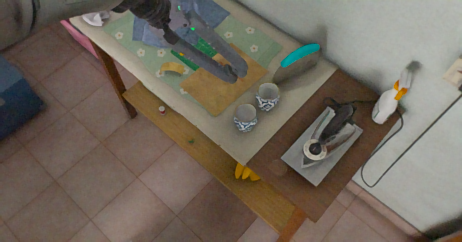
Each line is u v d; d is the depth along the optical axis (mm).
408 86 1033
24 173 1993
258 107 1253
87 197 1924
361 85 1305
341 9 1165
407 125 1310
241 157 1167
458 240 1236
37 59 2371
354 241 1802
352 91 1293
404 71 1062
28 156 2041
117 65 2341
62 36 2463
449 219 1508
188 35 1401
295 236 1816
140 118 2151
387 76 1220
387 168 1574
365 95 1284
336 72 1333
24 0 456
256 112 1145
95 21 1424
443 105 1137
